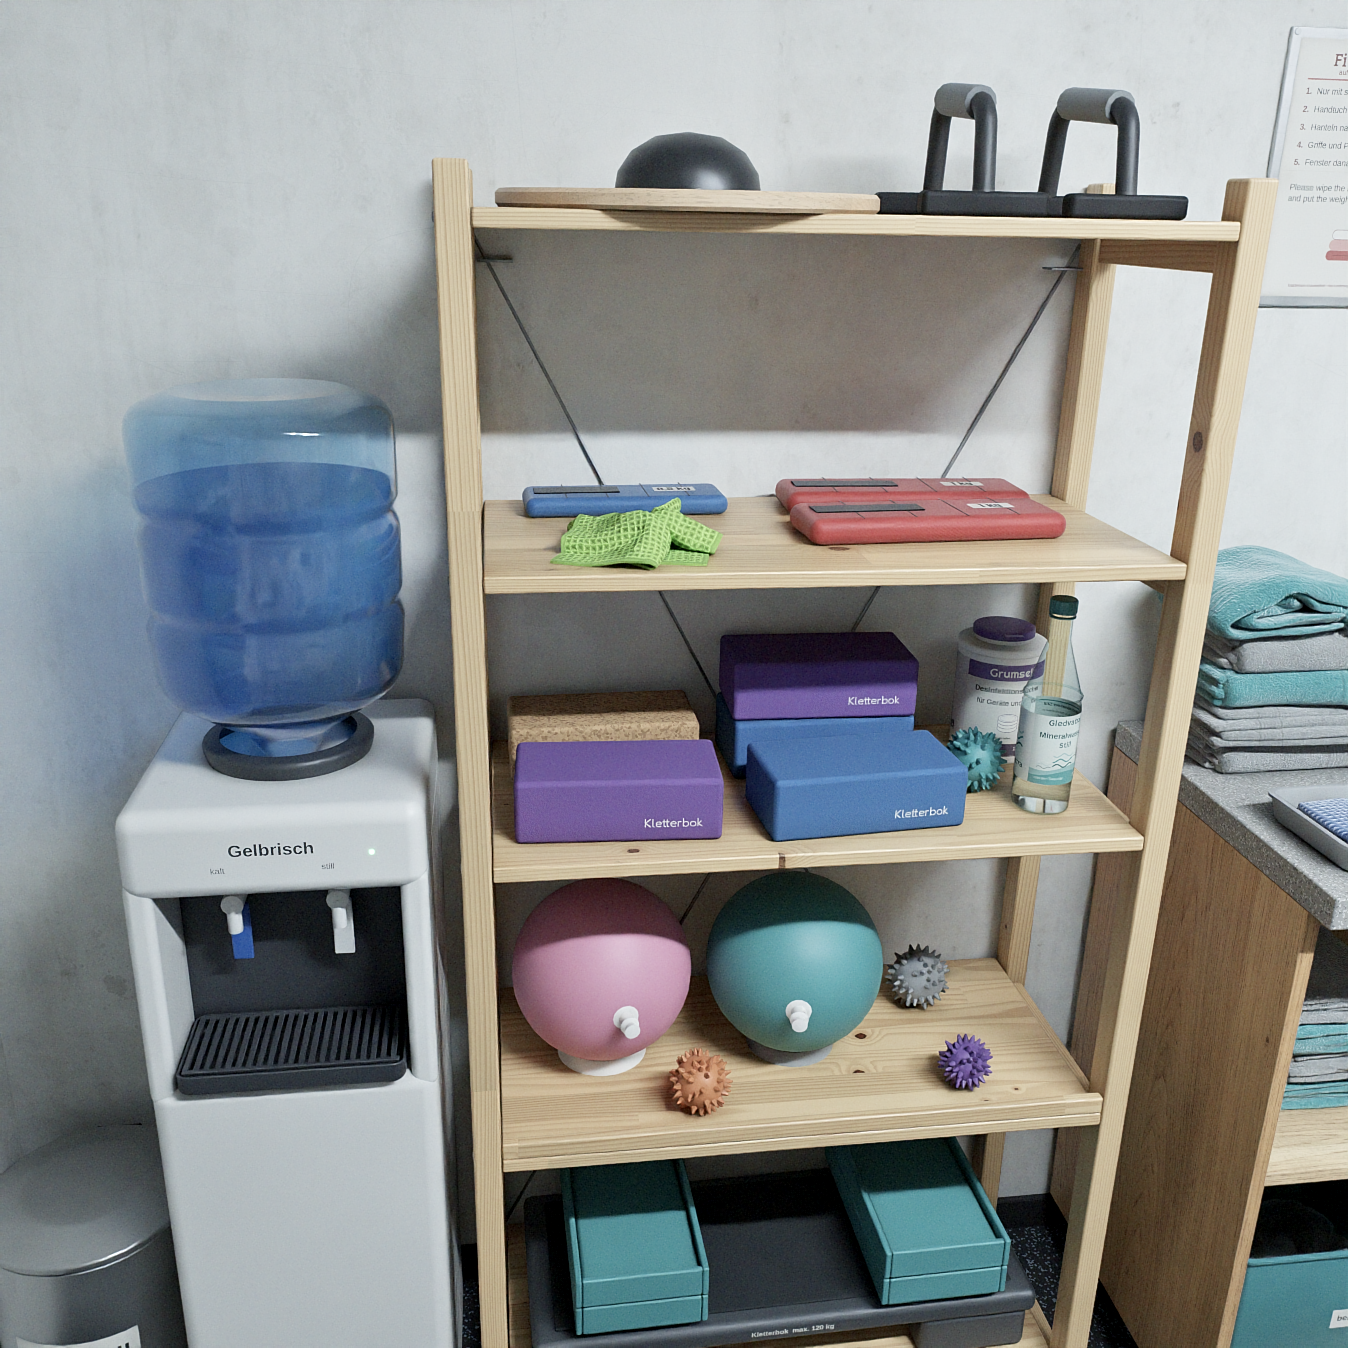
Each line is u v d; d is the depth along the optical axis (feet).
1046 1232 6.903
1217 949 5.138
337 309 4.915
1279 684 5.228
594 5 4.685
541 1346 5.382
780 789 4.620
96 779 5.409
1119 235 4.032
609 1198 5.771
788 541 4.645
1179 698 4.621
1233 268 4.132
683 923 6.035
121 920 5.640
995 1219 5.642
